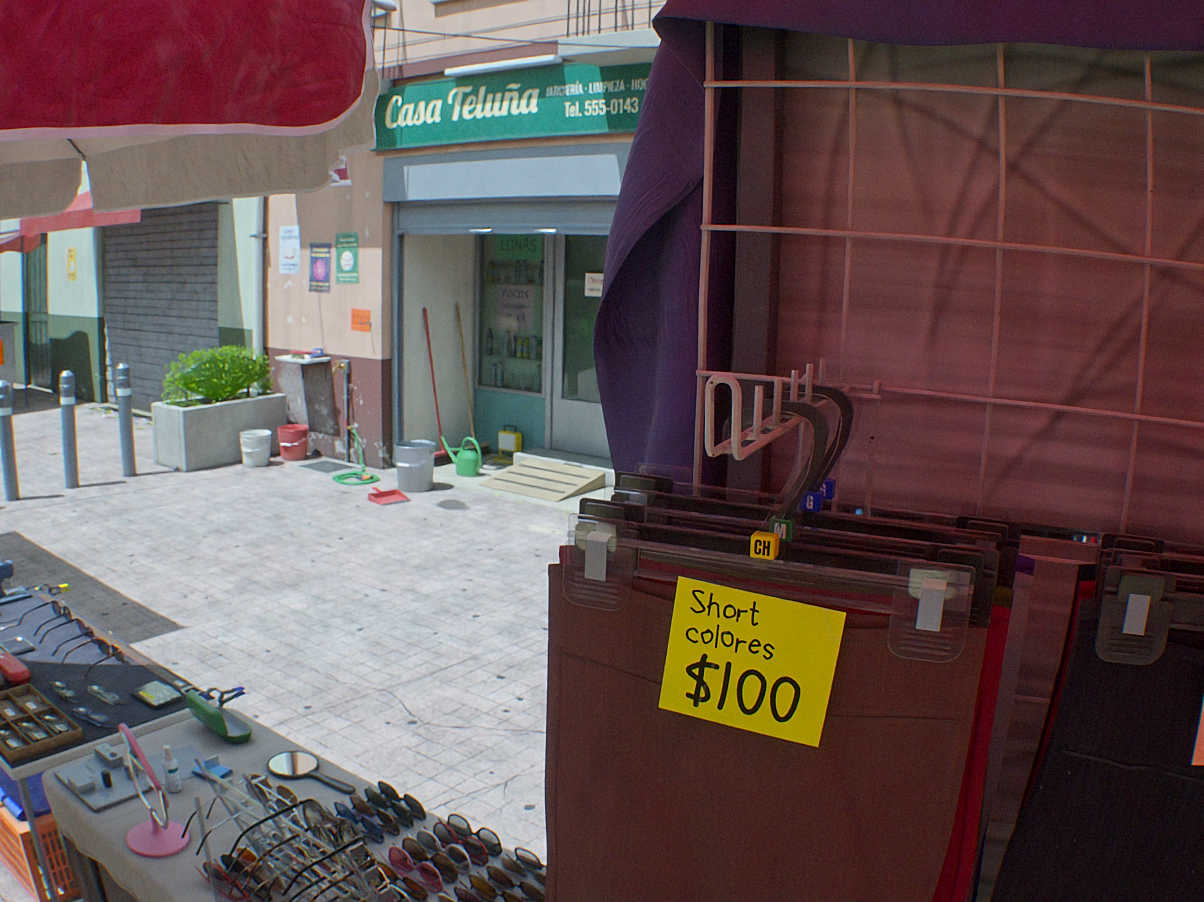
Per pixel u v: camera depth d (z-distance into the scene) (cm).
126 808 175.8
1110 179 59.9
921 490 69.7
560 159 663.4
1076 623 50.9
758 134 66.7
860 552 52.7
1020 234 63.5
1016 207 63.2
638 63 608.5
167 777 183.6
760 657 51.3
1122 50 57.6
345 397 820.8
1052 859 50.0
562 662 57.2
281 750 207.5
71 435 707.9
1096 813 48.4
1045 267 63.1
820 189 69.0
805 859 52.7
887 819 50.7
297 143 169.8
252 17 73.0
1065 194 61.5
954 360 67.1
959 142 64.1
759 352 69.6
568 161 659.8
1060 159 61.2
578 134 645.2
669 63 70.5
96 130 63.4
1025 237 63.4
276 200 847.5
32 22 56.9
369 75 88.3
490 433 884.7
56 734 200.1
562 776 58.5
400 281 795.4
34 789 253.8
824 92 67.5
